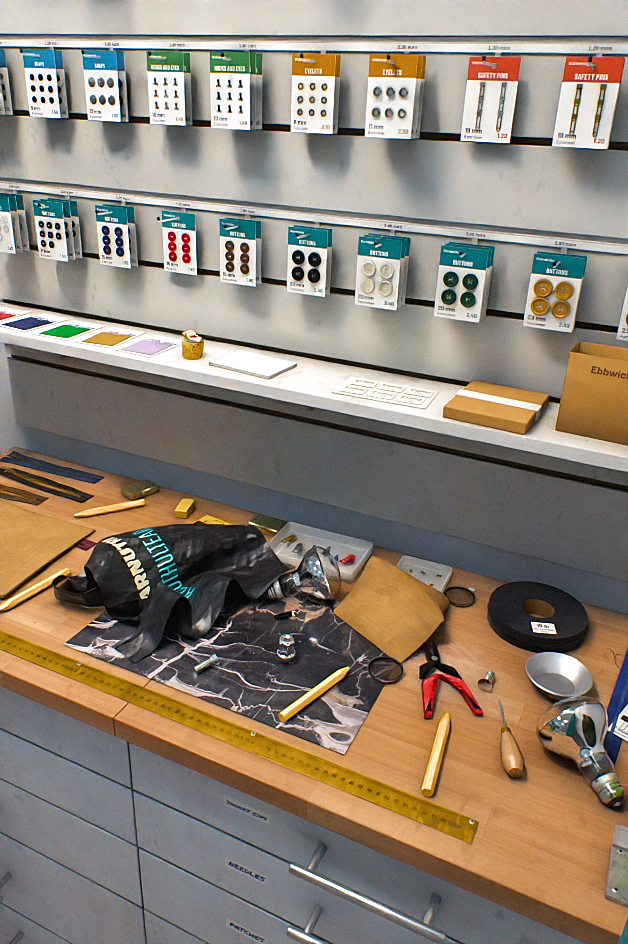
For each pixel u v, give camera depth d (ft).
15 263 4.404
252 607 3.501
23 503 4.317
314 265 3.463
